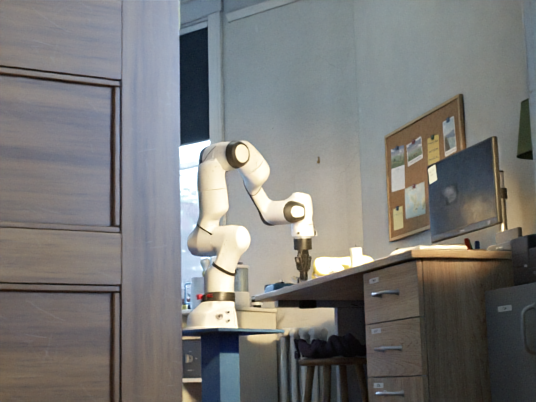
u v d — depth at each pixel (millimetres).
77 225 1729
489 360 2981
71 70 1767
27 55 1735
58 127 1751
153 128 1818
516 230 3229
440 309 3049
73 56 1773
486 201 3511
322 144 5348
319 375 5015
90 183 1760
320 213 5300
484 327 3081
